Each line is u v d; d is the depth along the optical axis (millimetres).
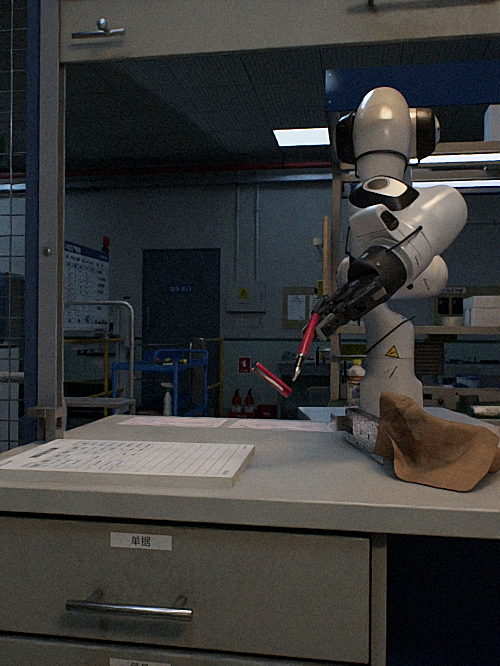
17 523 735
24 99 5809
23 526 733
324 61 4947
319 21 959
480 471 735
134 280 8078
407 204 981
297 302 7723
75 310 5622
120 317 6870
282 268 7768
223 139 6975
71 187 8046
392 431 832
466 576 1006
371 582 687
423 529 648
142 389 8062
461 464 752
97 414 8157
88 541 720
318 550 678
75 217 8209
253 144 7153
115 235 8120
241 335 7851
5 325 7931
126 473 733
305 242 7723
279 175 7604
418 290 1465
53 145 1018
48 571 728
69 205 8223
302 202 7729
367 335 1516
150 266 8048
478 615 1003
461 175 3380
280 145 7151
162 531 706
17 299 8207
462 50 4737
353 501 665
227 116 6228
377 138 1156
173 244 7994
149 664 708
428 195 992
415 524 650
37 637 741
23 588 733
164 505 693
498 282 7357
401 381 1470
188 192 7963
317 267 7699
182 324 7976
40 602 730
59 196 1042
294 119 6302
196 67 5077
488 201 7375
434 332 3016
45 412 986
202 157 7703
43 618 729
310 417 1503
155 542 707
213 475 726
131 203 8085
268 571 687
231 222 7873
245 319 7835
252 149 7350
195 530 700
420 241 934
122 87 5505
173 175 7995
